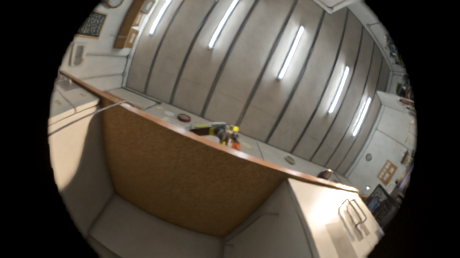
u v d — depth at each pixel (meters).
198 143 0.350
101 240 0.207
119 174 0.423
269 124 2.357
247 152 1.857
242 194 0.427
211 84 2.097
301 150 2.573
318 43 1.716
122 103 0.319
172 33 1.706
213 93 2.155
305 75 1.992
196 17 1.606
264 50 1.862
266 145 2.434
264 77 2.044
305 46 1.775
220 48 1.861
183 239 0.496
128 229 0.369
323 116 2.276
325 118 2.291
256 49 1.861
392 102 1.456
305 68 1.939
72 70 0.571
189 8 1.511
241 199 0.438
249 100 2.216
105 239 0.228
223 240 0.585
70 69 0.530
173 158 0.372
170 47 1.814
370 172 2.027
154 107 1.839
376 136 2.143
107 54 1.107
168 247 0.410
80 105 0.196
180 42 1.790
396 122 1.426
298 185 0.370
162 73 1.994
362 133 2.419
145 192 0.452
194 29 1.705
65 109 0.137
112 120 0.324
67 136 0.154
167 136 0.344
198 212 0.481
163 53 1.848
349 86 1.981
